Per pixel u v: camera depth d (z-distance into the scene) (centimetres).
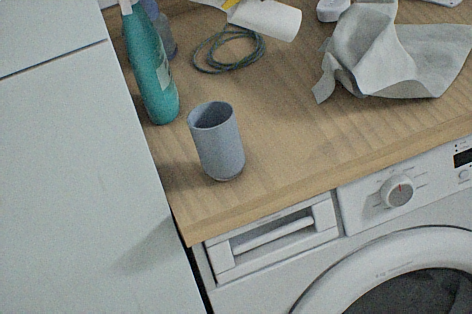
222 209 141.6
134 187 139.0
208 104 144.2
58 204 136.3
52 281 143.2
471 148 157.6
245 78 167.2
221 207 142.0
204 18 186.7
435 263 163.5
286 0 185.1
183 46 180.2
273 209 144.1
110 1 185.5
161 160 154.2
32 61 123.4
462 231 166.5
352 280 159.8
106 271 145.5
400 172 155.5
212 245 151.3
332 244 160.0
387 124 148.5
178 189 147.5
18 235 136.9
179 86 169.9
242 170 147.3
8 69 123.0
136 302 150.7
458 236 164.6
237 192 143.8
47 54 123.6
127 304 150.3
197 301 154.7
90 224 139.9
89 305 148.0
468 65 155.8
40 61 123.8
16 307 143.6
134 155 136.0
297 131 152.2
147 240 144.9
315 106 156.3
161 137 159.1
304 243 157.0
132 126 133.4
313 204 153.5
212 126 146.5
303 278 162.0
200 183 147.4
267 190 142.6
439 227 165.0
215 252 151.9
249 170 147.2
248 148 151.6
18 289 142.0
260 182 144.4
